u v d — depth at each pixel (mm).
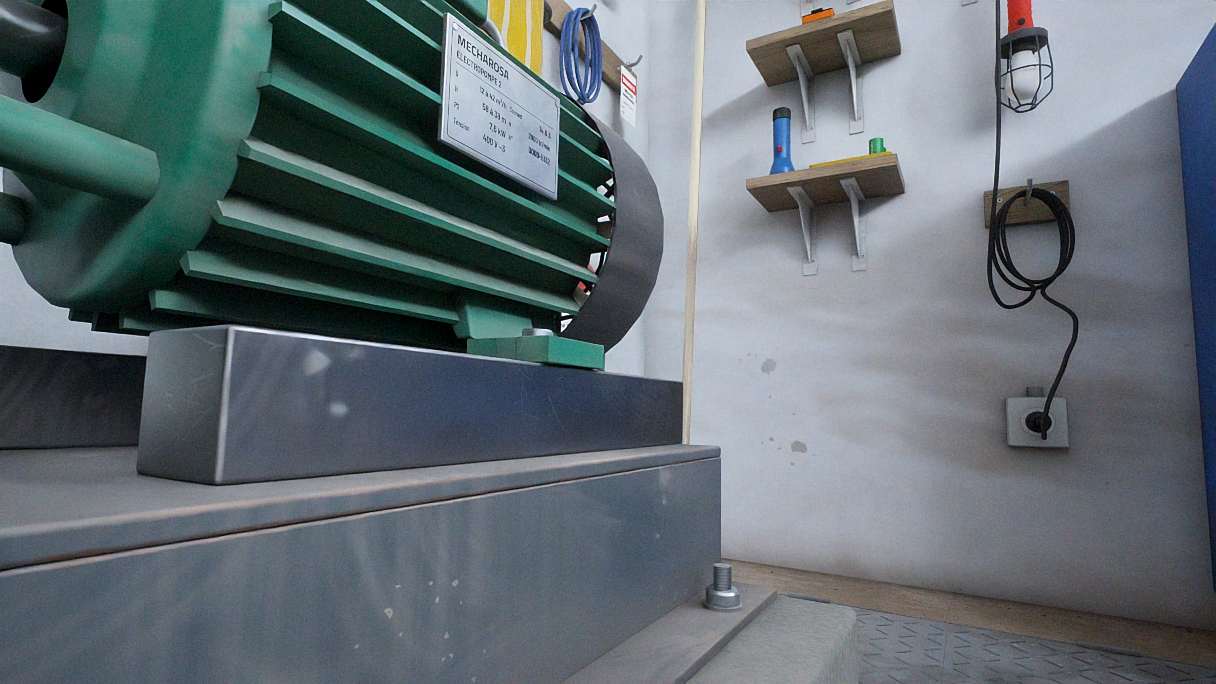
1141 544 1027
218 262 237
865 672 782
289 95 219
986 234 1184
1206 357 968
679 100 1553
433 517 208
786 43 1265
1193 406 1011
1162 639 928
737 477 1383
